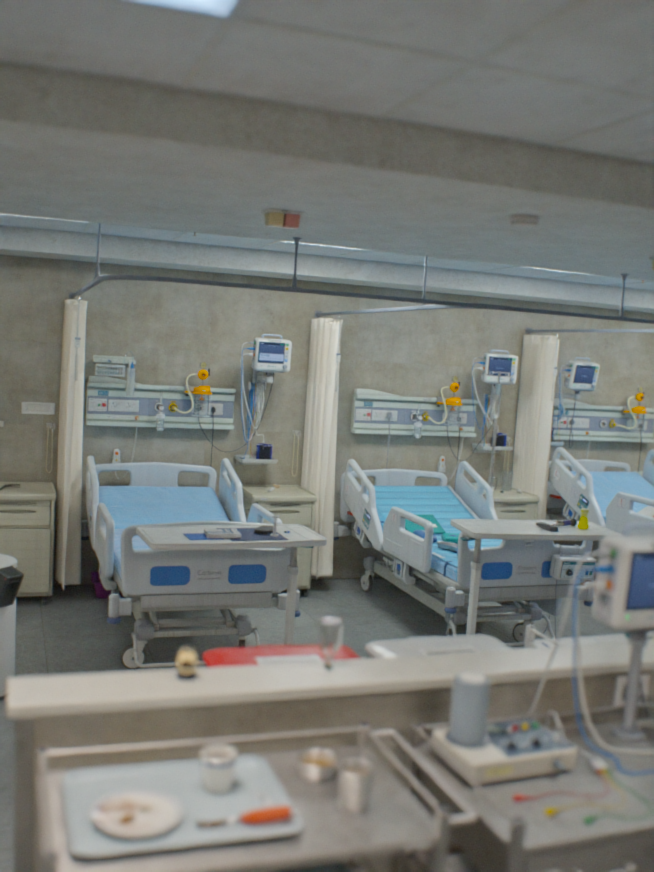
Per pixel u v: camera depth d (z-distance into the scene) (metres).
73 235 5.987
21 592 6.043
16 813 2.048
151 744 2.051
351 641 5.774
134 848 1.693
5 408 6.389
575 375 7.498
